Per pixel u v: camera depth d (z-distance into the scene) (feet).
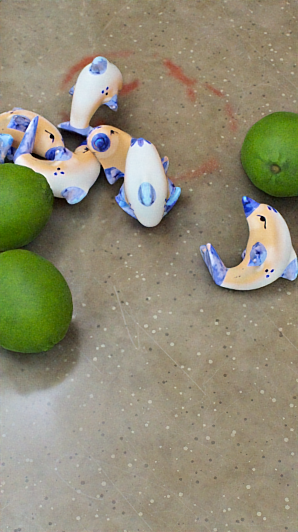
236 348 2.226
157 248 2.378
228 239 2.389
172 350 2.225
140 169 2.260
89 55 2.735
